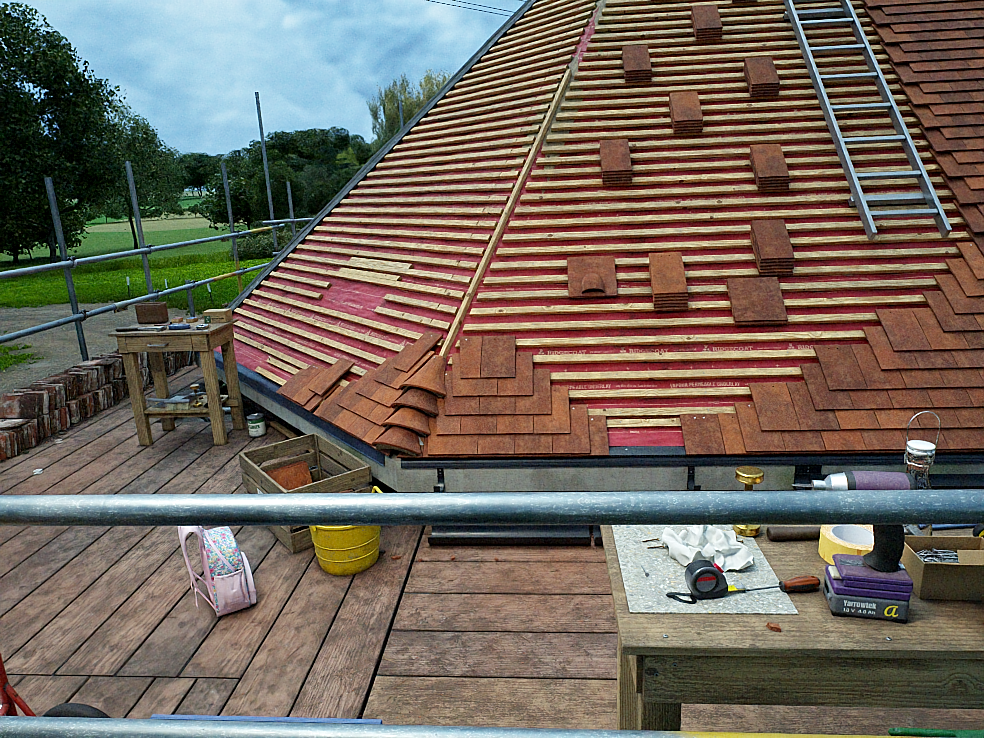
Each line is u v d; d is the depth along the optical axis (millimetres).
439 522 990
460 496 992
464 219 4125
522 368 3227
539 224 3736
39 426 4548
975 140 3745
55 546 3152
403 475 3080
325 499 1005
